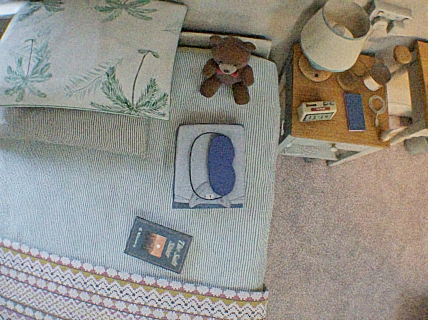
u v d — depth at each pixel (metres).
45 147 0.972
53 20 0.787
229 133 0.923
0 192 0.933
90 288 0.855
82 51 0.749
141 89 0.764
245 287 0.868
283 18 0.959
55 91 0.737
